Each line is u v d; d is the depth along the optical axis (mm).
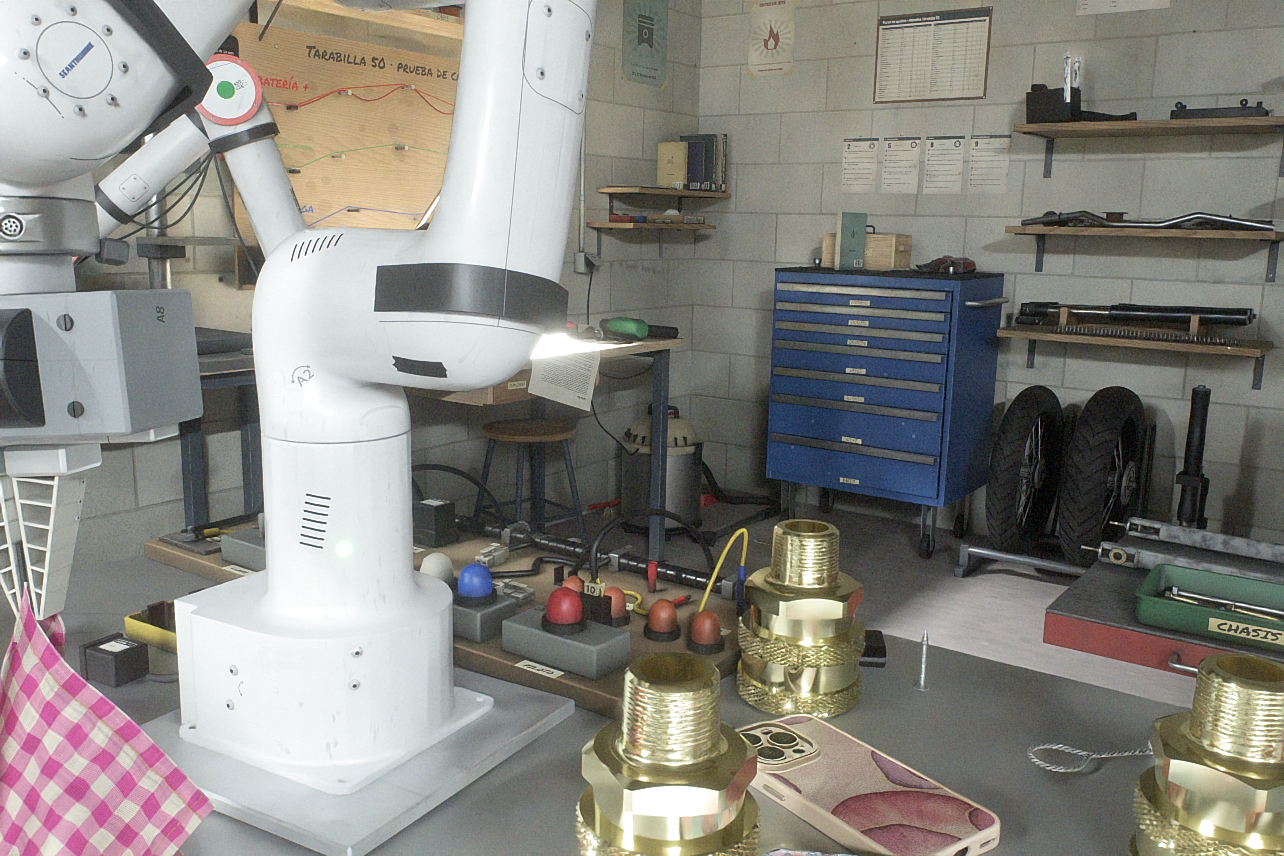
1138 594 1734
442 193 509
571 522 4285
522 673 715
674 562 3812
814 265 4485
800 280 3991
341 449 573
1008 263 4032
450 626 629
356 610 591
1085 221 3718
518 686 695
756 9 4475
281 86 3003
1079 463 3367
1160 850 490
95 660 707
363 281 531
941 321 3694
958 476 3882
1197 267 3673
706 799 446
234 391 3032
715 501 4634
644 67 4351
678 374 4831
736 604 817
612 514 4355
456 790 581
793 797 571
